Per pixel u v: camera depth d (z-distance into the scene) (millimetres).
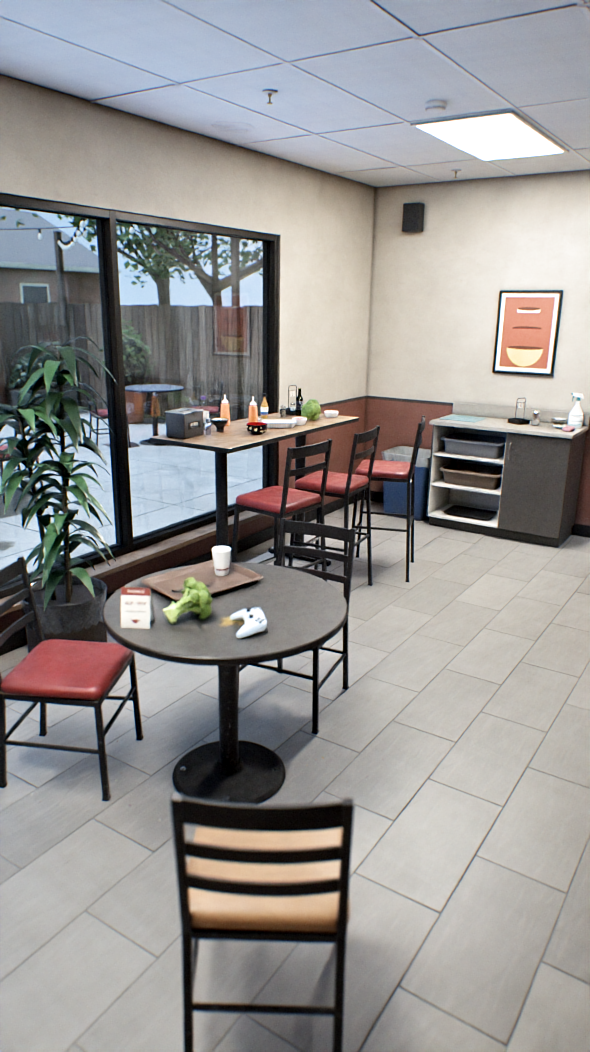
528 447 5638
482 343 6138
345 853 1564
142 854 2499
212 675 3713
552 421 5790
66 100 3649
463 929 2214
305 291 5710
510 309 5934
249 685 3619
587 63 3082
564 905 2307
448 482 6169
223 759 2880
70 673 2749
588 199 5445
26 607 3469
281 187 5227
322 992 2004
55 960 2092
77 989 2004
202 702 3459
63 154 3689
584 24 2662
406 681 3678
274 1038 1876
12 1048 1843
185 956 1703
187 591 2539
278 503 4024
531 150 4727
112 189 3982
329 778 2914
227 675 2764
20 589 3957
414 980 2044
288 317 5579
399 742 3162
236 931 1692
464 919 2250
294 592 2818
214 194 4660
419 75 3271
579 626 4344
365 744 3143
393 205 6274
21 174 3515
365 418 6919
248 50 2979
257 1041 1868
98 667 2804
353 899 2321
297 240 5502
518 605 4641
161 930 2196
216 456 4415
